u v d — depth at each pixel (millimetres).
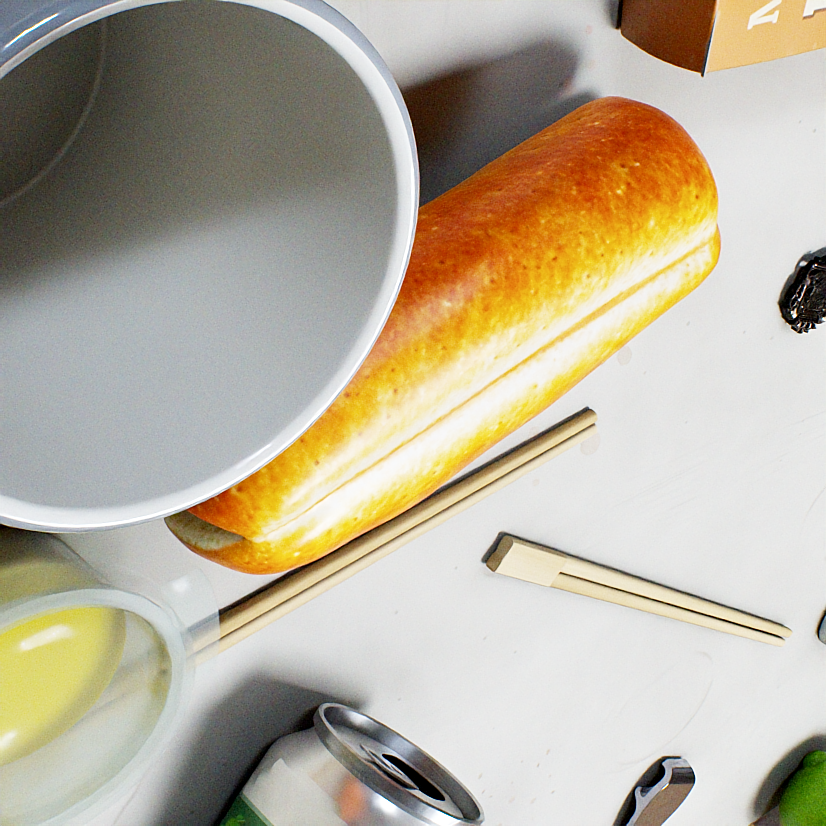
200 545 299
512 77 332
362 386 284
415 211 201
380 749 415
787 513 529
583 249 299
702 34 320
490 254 293
